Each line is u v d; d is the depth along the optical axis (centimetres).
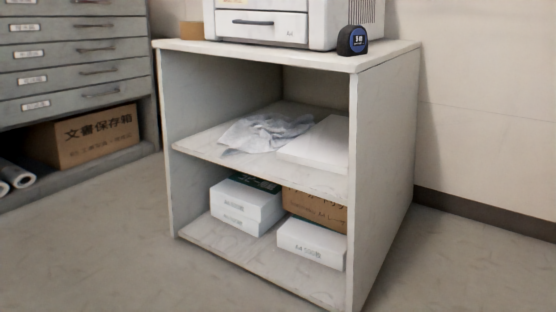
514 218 93.8
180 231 85.0
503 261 83.1
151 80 130.0
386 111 70.9
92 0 108.7
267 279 72.4
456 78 95.8
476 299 71.8
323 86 114.6
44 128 111.5
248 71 104.9
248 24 66.5
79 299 68.5
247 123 93.3
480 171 96.4
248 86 105.5
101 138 121.7
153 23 155.1
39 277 73.5
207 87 90.3
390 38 103.2
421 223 96.9
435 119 100.3
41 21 97.0
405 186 94.8
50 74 100.0
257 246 80.6
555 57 84.0
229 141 82.6
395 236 90.9
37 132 114.2
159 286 72.3
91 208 98.5
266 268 74.0
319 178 67.1
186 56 83.3
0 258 78.5
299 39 65.0
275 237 84.0
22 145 120.9
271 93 116.8
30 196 100.0
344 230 79.3
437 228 94.9
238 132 88.7
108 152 124.4
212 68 91.3
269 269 73.7
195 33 78.1
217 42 76.0
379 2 90.7
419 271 79.0
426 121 101.7
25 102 95.2
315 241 76.9
